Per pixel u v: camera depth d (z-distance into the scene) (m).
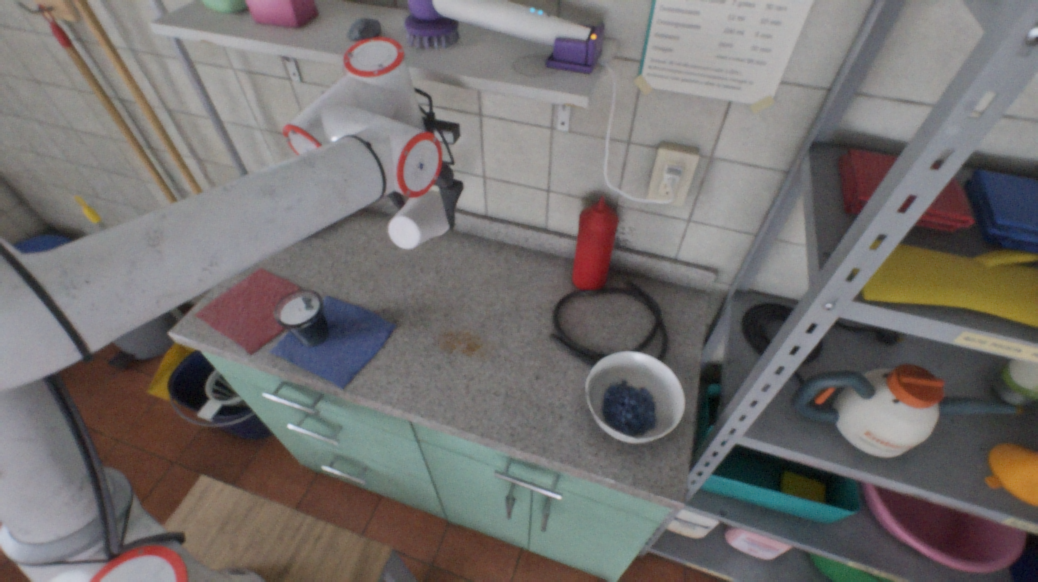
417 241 0.831
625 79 0.826
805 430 0.853
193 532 0.762
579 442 0.857
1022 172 0.734
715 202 0.941
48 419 0.472
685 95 0.813
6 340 0.310
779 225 0.923
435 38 0.740
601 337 1.006
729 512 1.123
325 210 0.486
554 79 0.690
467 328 1.019
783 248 0.966
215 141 1.297
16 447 0.453
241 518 0.777
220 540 0.755
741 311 1.028
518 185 1.069
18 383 0.335
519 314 1.044
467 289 1.090
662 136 0.879
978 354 0.961
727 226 0.971
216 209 0.409
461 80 0.701
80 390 1.895
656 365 0.891
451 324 1.025
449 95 0.961
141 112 1.310
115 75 1.237
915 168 0.437
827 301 0.575
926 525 1.104
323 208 0.483
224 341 0.992
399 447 1.132
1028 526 0.765
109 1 1.069
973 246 0.629
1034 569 1.176
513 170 1.044
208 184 1.452
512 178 1.060
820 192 0.701
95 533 0.549
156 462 1.711
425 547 1.540
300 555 0.742
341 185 0.495
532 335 1.008
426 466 1.173
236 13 0.841
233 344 0.988
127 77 1.127
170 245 0.378
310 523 0.772
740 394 0.788
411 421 0.914
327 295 1.075
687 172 0.880
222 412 1.834
